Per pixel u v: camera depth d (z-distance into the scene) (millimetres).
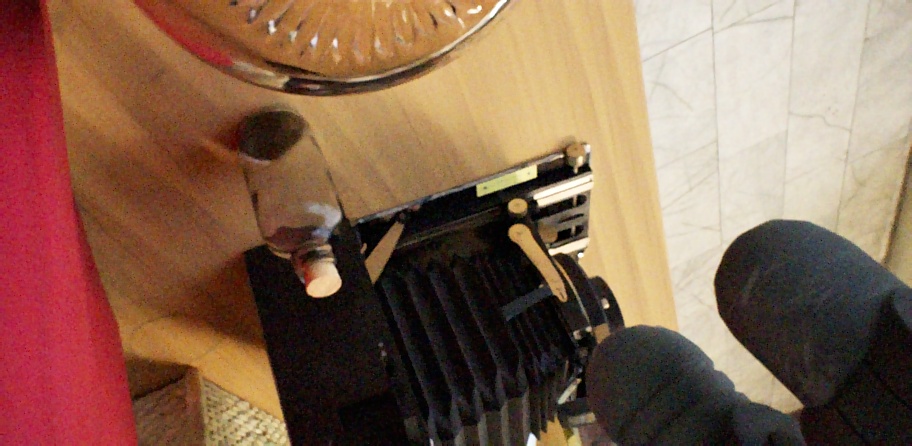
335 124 449
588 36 466
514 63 461
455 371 464
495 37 443
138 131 410
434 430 445
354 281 475
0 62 244
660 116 1845
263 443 603
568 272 490
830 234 102
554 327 478
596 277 516
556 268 493
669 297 719
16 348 184
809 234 101
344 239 493
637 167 569
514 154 516
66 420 179
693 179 2066
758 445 109
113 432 351
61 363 187
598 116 517
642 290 695
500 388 455
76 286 238
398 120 462
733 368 3018
